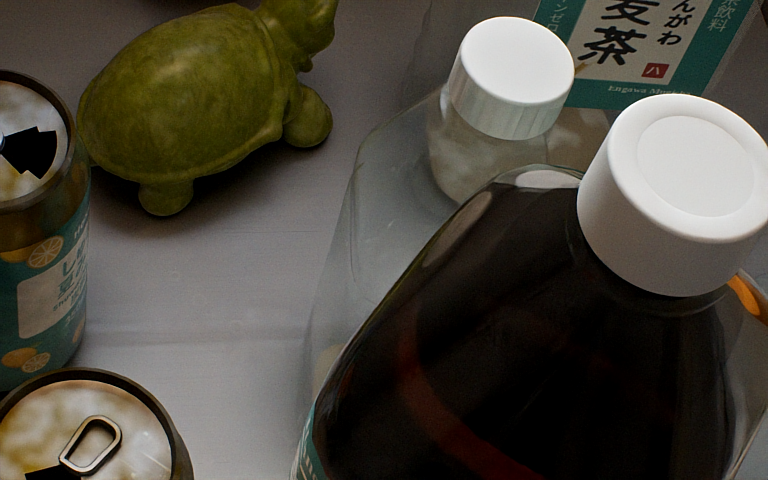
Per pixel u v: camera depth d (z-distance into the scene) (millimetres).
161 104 561
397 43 669
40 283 479
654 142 259
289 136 619
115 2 653
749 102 691
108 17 647
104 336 562
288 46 597
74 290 507
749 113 687
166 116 562
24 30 635
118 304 570
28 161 521
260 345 573
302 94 609
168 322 570
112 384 421
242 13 592
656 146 259
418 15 681
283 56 598
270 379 565
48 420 411
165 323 570
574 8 502
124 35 643
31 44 631
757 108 690
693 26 514
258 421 555
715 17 510
